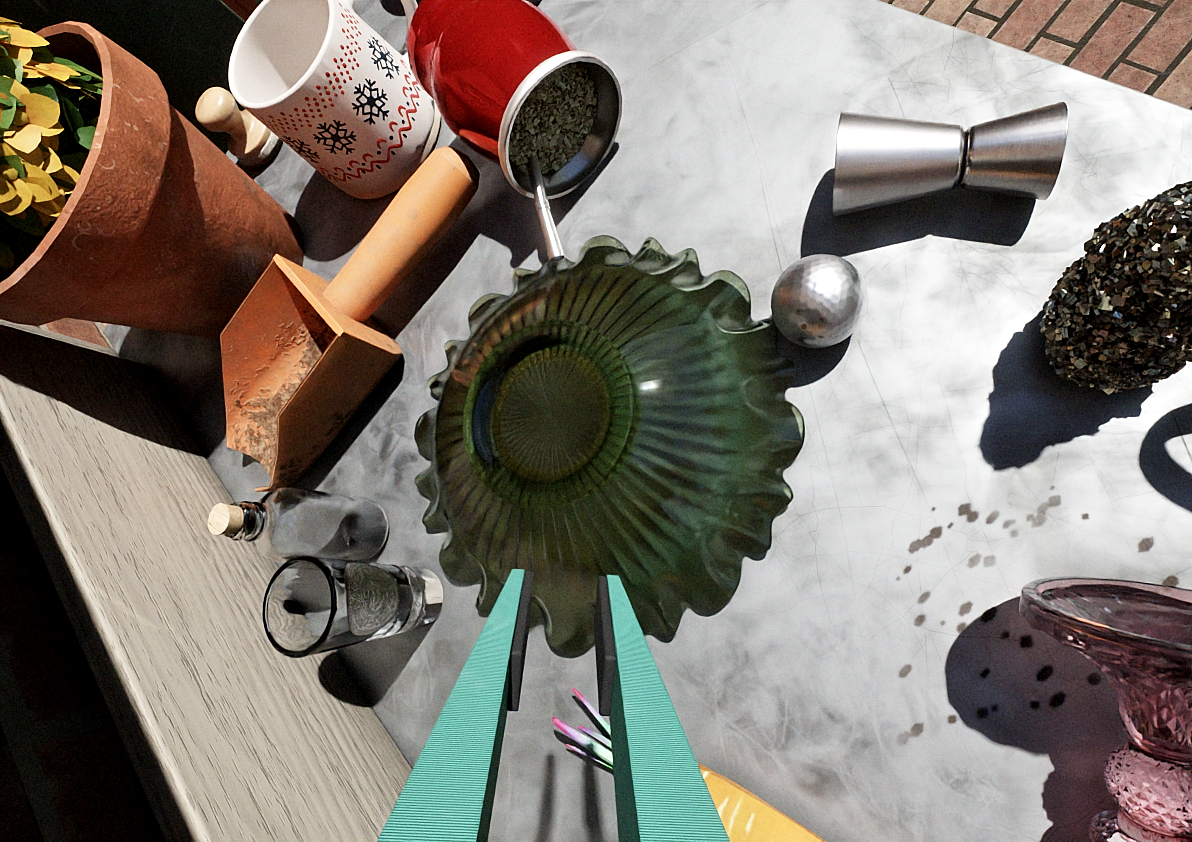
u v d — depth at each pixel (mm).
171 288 391
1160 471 249
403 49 442
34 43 331
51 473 354
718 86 364
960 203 299
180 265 385
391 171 432
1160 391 254
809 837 252
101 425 419
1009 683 254
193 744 276
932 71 317
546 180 380
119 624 302
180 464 442
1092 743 240
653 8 394
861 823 264
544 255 388
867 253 311
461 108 347
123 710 280
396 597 325
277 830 269
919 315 296
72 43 376
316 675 360
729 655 298
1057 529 258
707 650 303
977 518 269
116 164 329
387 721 364
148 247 363
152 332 531
